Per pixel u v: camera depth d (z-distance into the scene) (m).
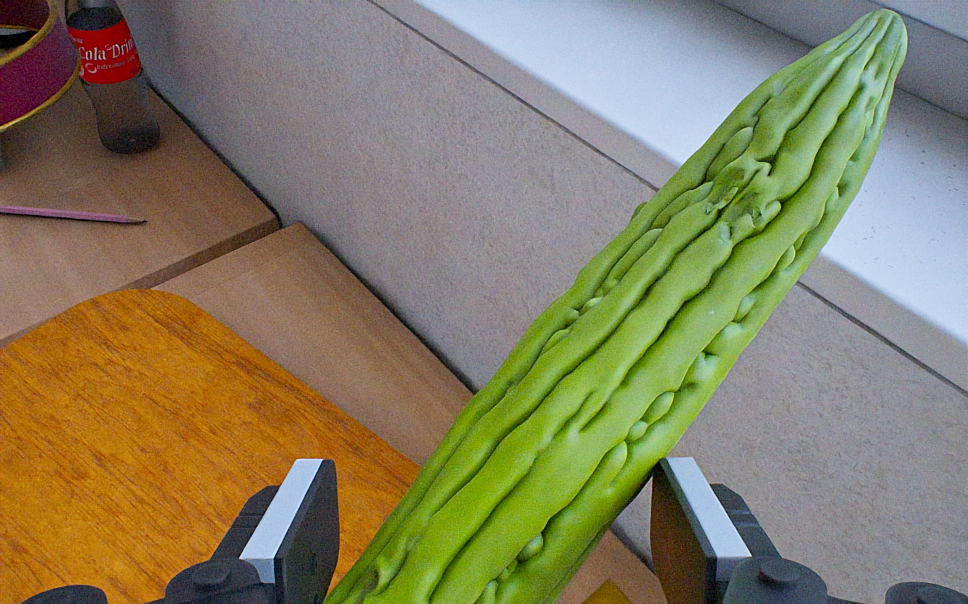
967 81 0.354
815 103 0.148
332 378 0.574
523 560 0.133
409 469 0.497
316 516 0.132
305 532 0.124
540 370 0.139
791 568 0.104
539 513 0.131
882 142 0.343
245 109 0.702
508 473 0.132
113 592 0.429
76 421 0.506
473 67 0.407
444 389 0.572
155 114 0.853
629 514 0.491
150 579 0.435
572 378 0.137
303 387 0.537
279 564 0.112
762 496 0.380
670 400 0.142
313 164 0.636
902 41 0.156
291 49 0.569
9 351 0.543
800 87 0.149
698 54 0.391
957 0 0.326
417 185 0.512
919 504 0.307
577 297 0.148
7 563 0.436
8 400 0.514
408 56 0.449
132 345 0.554
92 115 0.845
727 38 0.404
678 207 0.149
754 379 0.348
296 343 0.596
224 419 0.514
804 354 0.318
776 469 0.363
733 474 0.390
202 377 0.538
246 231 0.729
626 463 0.139
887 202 0.313
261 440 0.505
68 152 0.797
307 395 0.533
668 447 0.150
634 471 0.140
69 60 0.605
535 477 0.132
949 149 0.342
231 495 0.475
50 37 0.577
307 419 0.519
